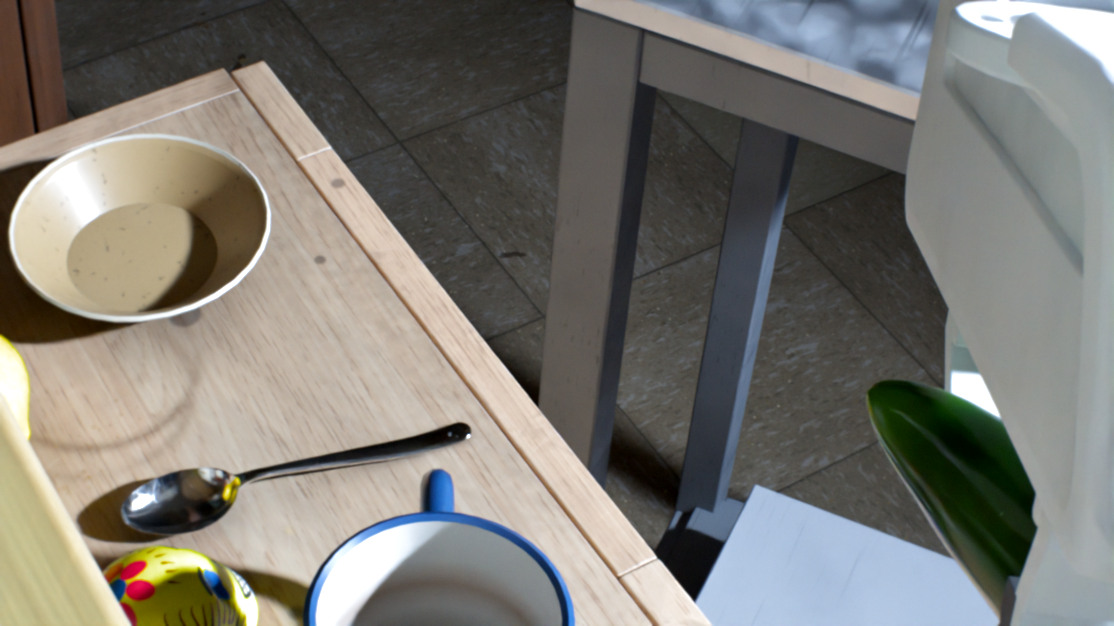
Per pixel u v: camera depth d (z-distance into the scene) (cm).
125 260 81.2
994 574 37.3
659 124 227.6
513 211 215.9
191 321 79.8
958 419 39.1
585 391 111.1
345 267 82.6
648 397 198.9
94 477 74.0
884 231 218.1
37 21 103.7
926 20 91.9
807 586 153.2
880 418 40.2
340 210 85.2
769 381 201.6
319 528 73.2
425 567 63.6
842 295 210.8
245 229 81.3
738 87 92.4
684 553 167.2
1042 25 30.5
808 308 209.1
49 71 106.5
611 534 74.3
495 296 207.0
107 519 72.7
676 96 231.2
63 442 75.0
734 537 156.1
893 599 152.9
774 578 153.5
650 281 210.1
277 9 237.5
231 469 74.8
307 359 78.9
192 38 232.7
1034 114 35.0
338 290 81.6
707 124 228.2
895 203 221.4
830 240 216.4
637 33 92.5
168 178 83.7
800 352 204.6
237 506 73.6
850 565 154.9
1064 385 29.9
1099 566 28.2
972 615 152.2
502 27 237.8
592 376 110.0
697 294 209.3
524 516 74.3
